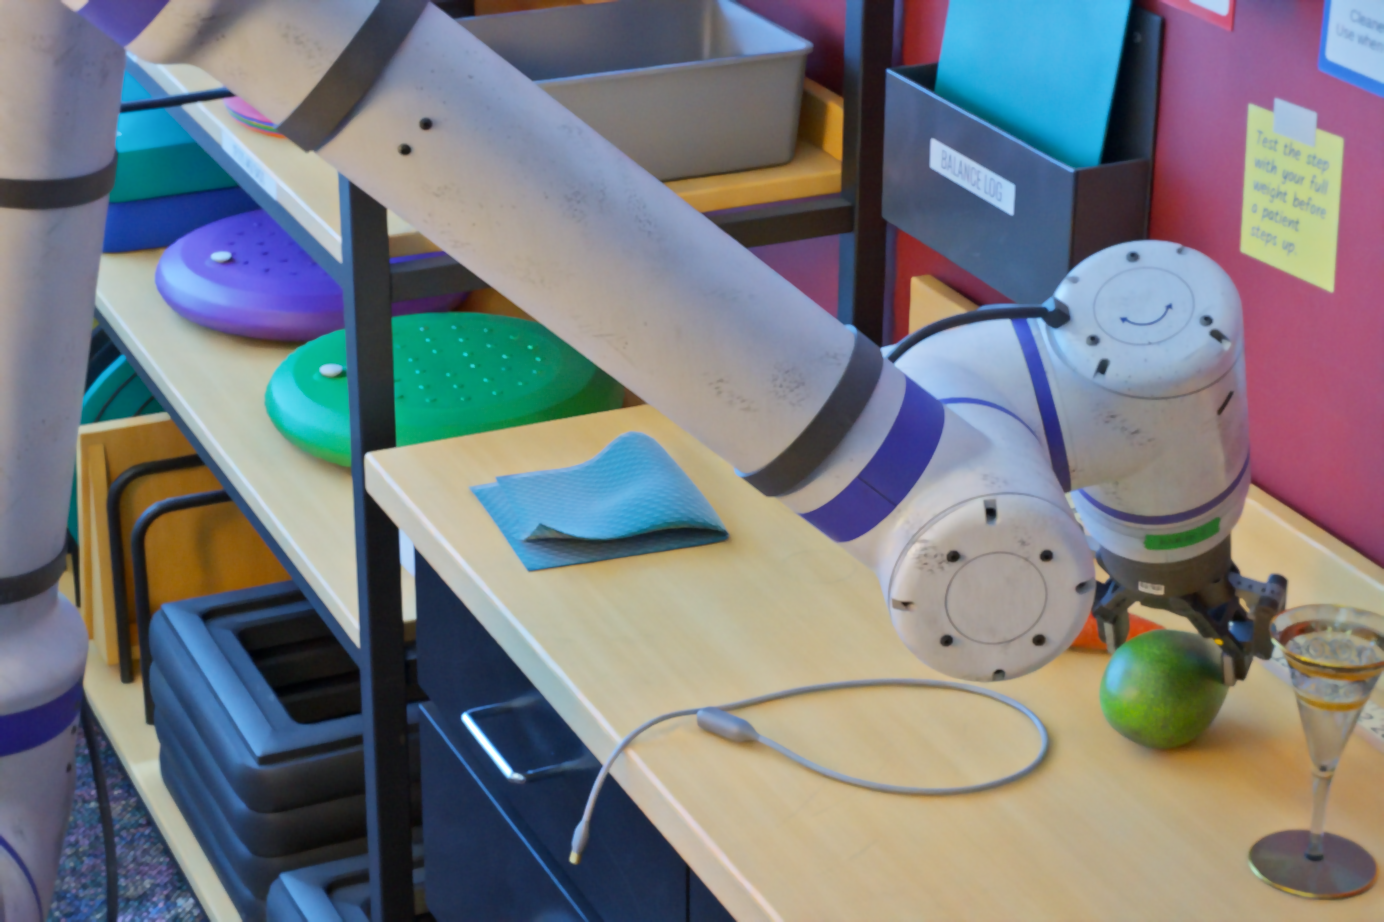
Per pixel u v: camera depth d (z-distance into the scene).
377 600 2.293
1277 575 1.668
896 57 2.330
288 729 2.948
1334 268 1.843
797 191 2.353
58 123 1.404
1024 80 2.097
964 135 2.115
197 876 3.073
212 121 2.486
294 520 2.520
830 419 1.352
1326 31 1.723
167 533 3.469
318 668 3.222
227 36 1.258
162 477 3.418
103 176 1.443
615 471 2.093
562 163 1.304
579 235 1.308
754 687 1.829
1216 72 1.927
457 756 2.174
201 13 1.241
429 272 2.209
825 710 1.802
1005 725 1.786
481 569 1.981
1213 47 1.925
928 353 1.520
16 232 1.417
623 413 2.231
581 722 1.821
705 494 2.095
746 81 2.319
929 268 2.338
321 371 2.666
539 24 2.429
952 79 2.186
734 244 1.357
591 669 1.850
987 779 1.726
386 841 2.382
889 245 2.395
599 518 2.024
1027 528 1.356
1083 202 1.998
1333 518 1.890
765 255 2.619
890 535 1.379
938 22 2.258
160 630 3.145
